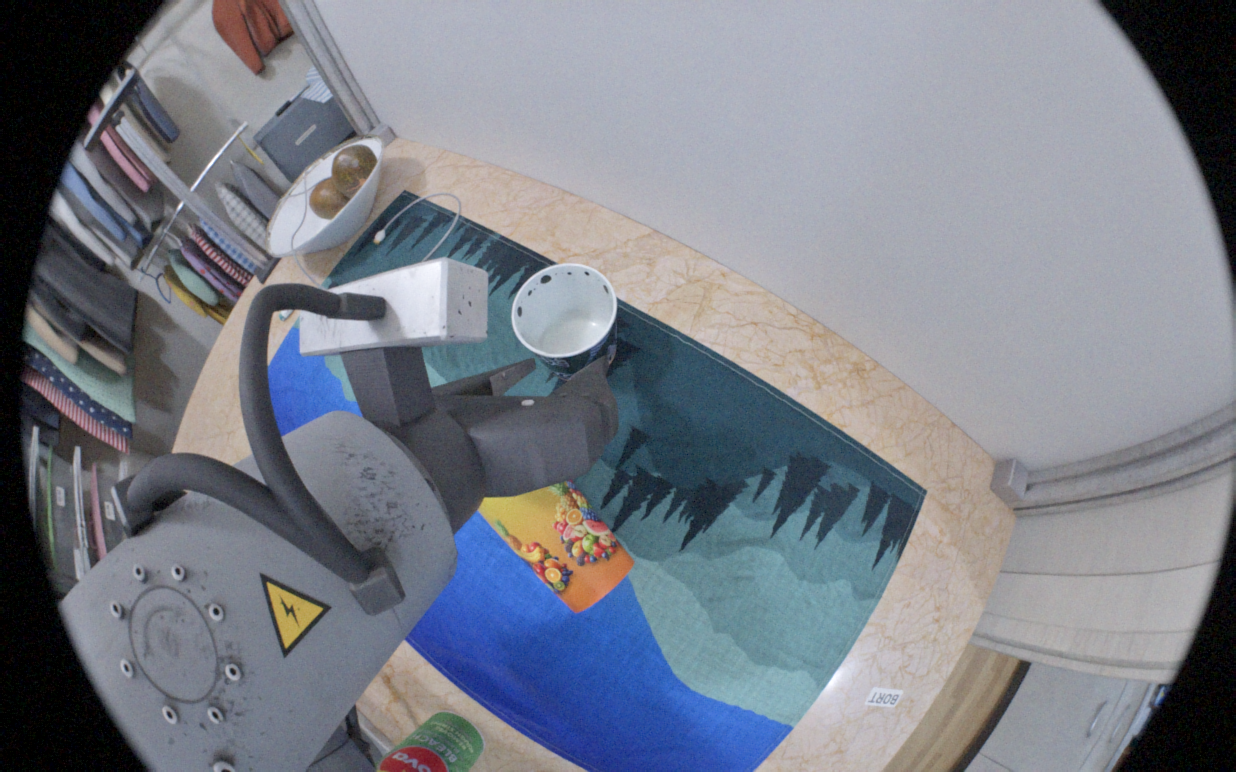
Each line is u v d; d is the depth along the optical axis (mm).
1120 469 131
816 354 360
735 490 326
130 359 483
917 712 240
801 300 360
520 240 412
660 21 171
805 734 251
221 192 608
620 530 320
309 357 384
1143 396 92
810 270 316
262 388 50
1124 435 125
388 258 418
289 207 395
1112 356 114
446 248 415
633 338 370
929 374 309
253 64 487
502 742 259
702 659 284
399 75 334
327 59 299
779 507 320
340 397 366
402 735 254
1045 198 104
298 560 58
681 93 225
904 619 279
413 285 101
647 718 268
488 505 260
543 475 155
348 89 379
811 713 259
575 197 428
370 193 390
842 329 353
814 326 369
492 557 316
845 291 307
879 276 264
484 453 144
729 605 298
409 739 201
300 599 53
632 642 292
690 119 245
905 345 305
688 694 274
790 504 320
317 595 58
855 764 229
